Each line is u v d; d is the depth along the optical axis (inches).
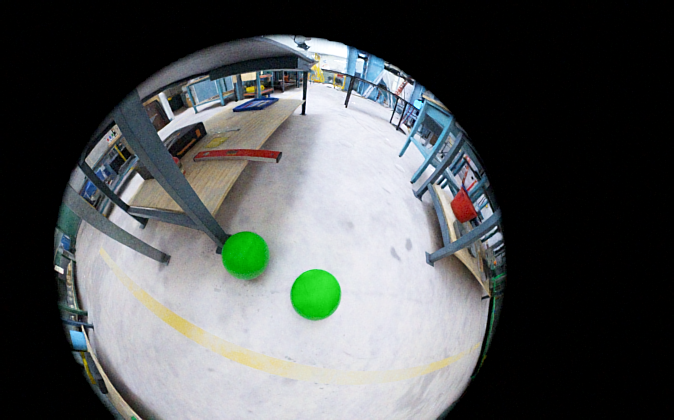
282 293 20.79
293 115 38.48
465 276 19.05
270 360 18.11
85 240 29.67
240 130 21.94
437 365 13.51
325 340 18.72
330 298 14.51
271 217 24.17
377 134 36.71
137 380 14.45
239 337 19.14
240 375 17.37
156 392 14.41
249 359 18.17
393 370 15.92
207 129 24.07
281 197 25.32
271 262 22.06
